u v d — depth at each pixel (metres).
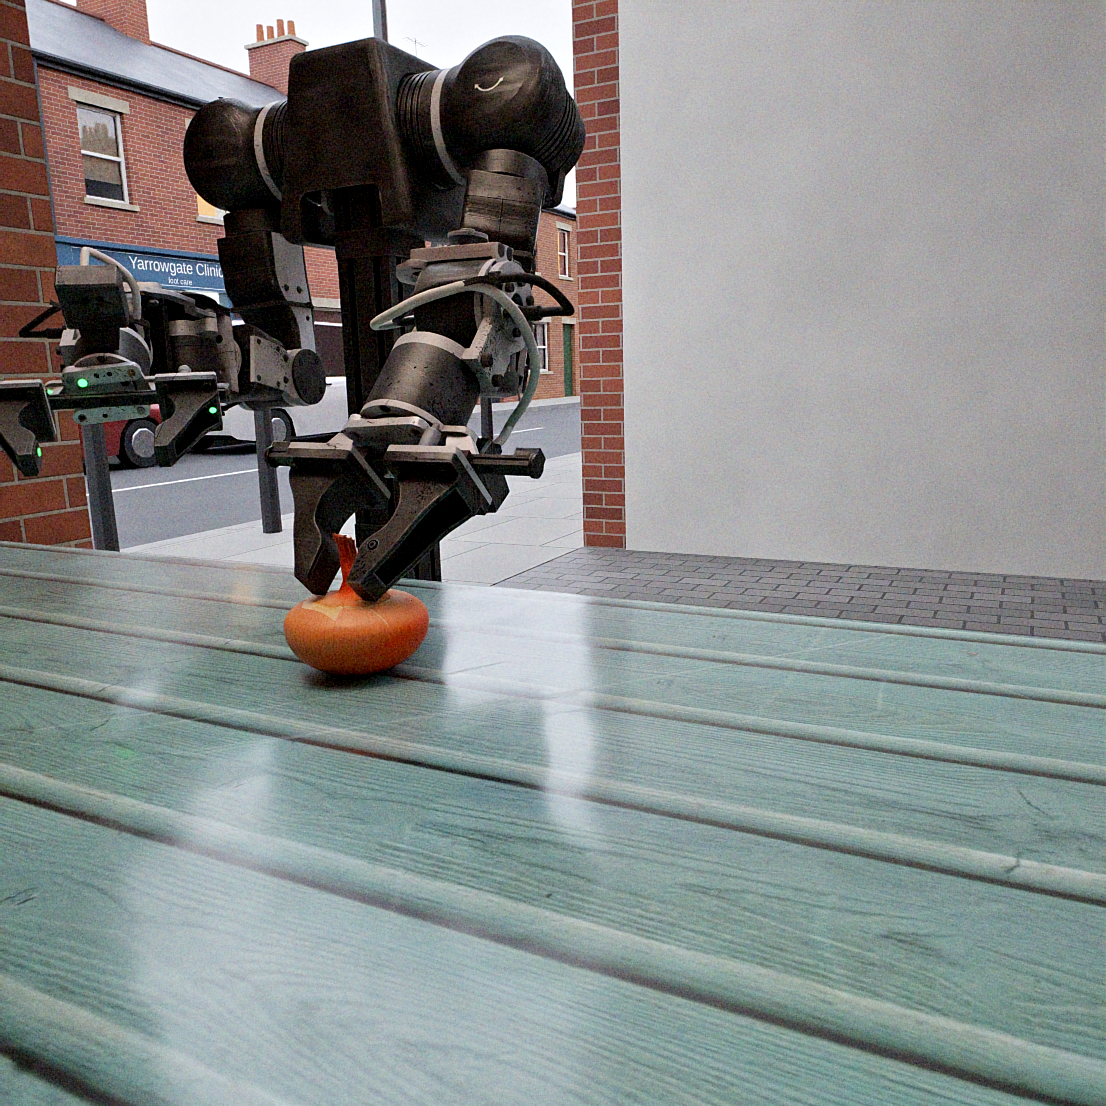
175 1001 0.235
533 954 0.249
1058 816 0.315
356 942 0.257
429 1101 0.200
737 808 0.328
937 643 0.511
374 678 0.480
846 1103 0.196
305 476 0.510
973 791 0.335
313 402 0.976
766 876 0.284
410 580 0.705
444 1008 0.229
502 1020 0.224
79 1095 0.205
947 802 0.328
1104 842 0.298
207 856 0.306
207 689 0.471
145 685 0.480
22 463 0.629
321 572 0.482
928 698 0.429
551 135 0.796
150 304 0.794
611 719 0.415
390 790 0.350
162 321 0.826
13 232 1.973
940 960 0.242
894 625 0.548
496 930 0.261
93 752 0.395
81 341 0.720
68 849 0.313
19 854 0.311
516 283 0.548
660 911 0.267
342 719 0.424
